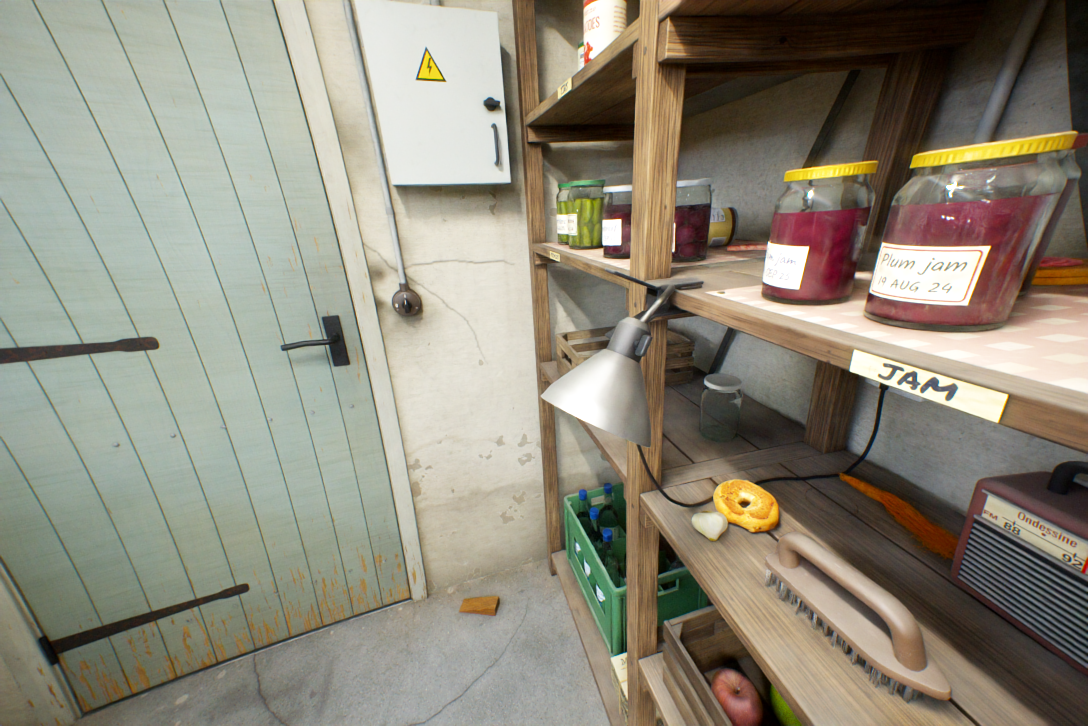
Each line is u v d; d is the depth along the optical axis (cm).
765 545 62.9
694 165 119.2
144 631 136.3
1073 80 54.6
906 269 34.1
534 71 109.3
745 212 103.4
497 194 123.8
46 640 129.2
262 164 107.3
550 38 116.0
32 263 103.3
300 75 103.2
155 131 101.2
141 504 124.6
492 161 110.3
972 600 55.9
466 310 132.0
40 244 102.7
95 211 102.9
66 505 120.1
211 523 131.3
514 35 109.5
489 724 123.9
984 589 53.8
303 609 149.0
